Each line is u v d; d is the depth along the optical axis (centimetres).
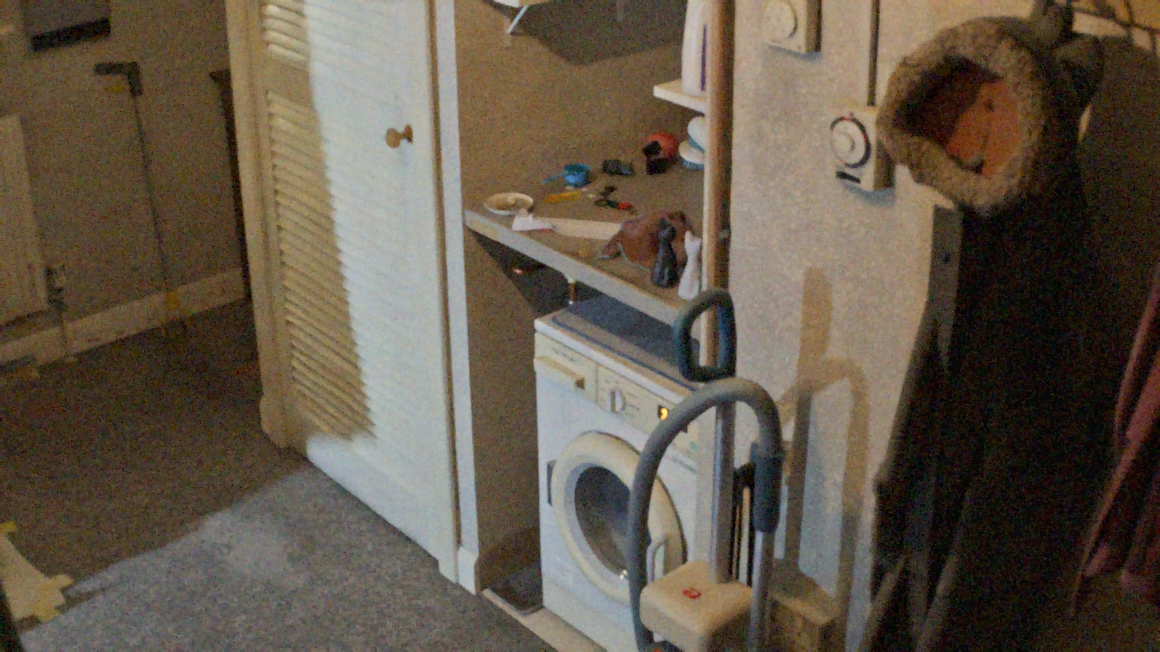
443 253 307.4
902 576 194.4
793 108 221.0
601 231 286.3
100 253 438.7
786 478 246.1
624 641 309.1
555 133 306.5
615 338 290.2
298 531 358.7
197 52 437.3
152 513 365.1
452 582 340.5
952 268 171.9
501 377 319.5
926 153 170.7
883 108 172.0
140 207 442.5
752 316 241.3
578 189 305.9
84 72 415.6
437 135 296.6
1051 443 190.3
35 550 349.7
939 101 172.8
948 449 182.8
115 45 419.1
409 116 301.0
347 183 329.4
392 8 296.5
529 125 301.5
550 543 319.7
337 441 369.2
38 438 397.3
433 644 320.2
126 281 447.6
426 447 334.8
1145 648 196.5
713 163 233.5
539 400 306.9
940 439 181.5
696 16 237.3
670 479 280.7
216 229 462.4
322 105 327.3
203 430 401.5
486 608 331.7
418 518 347.9
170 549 351.3
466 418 319.3
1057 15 169.6
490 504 330.0
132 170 436.6
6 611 116.2
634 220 286.2
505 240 289.6
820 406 235.0
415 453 342.2
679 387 274.3
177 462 386.7
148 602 332.3
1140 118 175.1
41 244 424.8
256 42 343.3
